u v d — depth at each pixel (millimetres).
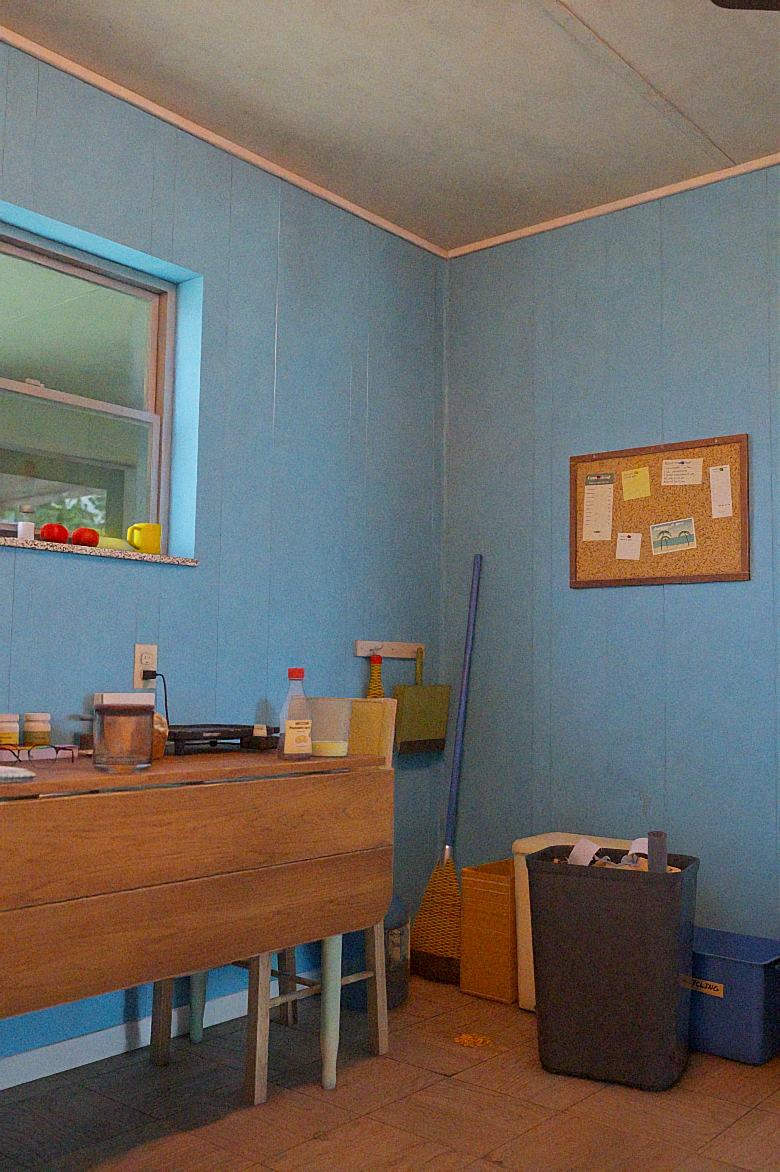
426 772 3659
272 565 3157
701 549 3162
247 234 3140
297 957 3161
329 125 2990
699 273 3244
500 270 3720
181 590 2897
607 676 3336
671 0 2412
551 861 2829
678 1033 2527
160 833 2001
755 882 2993
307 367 3307
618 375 3394
